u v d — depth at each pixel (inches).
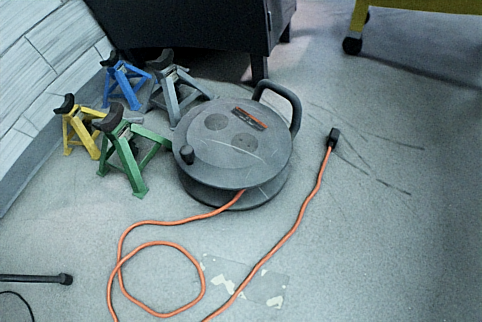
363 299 6.90
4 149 27.89
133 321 15.94
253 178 12.07
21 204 31.16
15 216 30.75
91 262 20.43
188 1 13.56
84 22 23.44
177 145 16.46
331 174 11.06
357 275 7.76
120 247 19.20
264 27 10.73
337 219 9.95
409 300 4.43
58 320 19.56
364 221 8.37
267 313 11.01
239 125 13.67
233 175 12.89
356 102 10.18
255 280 12.39
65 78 27.29
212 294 13.71
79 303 19.20
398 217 6.35
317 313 8.85
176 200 18.37
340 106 11.37
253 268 12.67
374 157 8.51
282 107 15.41
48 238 24.95
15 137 27.96
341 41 11.85
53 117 29.69
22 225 28.84
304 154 12.99
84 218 23.22
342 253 9.03
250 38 12.86
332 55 12.57
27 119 27.83
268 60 18.06
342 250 9.09
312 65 14.18
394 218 6.58
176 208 18.07
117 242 19.84
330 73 12.53
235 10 11.27
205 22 14.77
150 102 23.60
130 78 30.81
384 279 6.19
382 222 7.27
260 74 15.87
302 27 16.15
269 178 11.48
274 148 11.62
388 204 7.13
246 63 19.79
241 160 12.68
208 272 14.52
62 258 22.55
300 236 11.49
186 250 16.14
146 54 31.95
